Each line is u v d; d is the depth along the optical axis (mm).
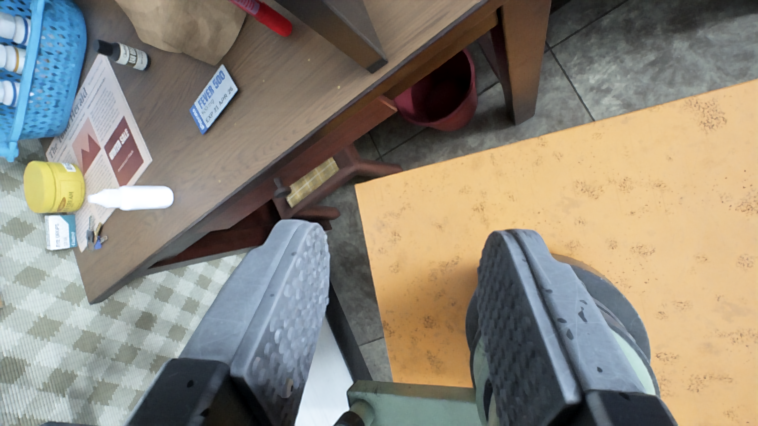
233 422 53
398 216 446
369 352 1179
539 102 884
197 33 354
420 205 431
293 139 345
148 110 463
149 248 482
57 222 559
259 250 74
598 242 343
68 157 581
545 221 364
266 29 354
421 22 275
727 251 298
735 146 291
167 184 452
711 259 303
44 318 552
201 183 419
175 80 431
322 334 1087
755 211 288
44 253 591
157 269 654
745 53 700
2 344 501
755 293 291
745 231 292
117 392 586
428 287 432
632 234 329
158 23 414
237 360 53
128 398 595
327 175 848
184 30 345
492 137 944
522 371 63
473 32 353
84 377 560
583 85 836
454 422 277
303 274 77
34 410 497
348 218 1187
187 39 351
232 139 388
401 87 400
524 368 62
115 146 506
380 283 465
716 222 300
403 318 452
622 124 328
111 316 630
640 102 786
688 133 305
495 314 81
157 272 676
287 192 447
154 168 465
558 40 855
